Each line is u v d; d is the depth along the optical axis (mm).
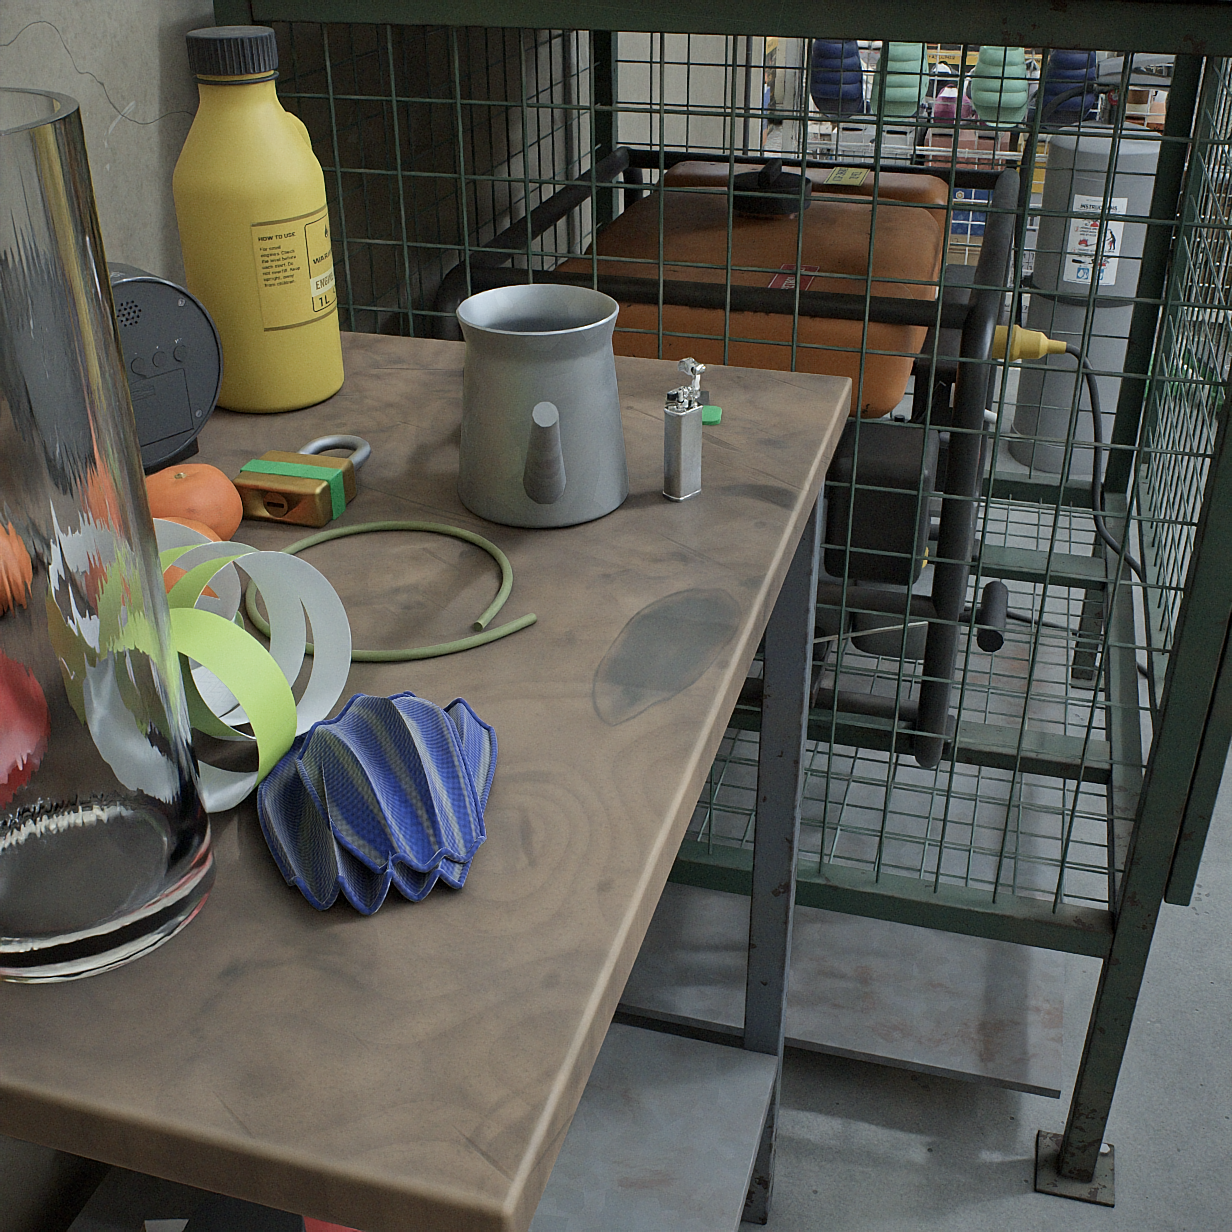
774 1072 1132
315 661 565
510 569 664
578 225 1951
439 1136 385
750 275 1215
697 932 1467
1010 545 2411
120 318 727
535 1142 384
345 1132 386
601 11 911
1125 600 1628
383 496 745
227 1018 423
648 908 486
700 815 1637
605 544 695
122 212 964
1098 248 908
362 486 756
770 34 890
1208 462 2715
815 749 1408
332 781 484
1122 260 2468
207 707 504
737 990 1394
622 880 478
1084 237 2459
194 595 506
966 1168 1305
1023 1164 1308
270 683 492
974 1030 1345
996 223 1341
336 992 432
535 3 920
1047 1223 1251
